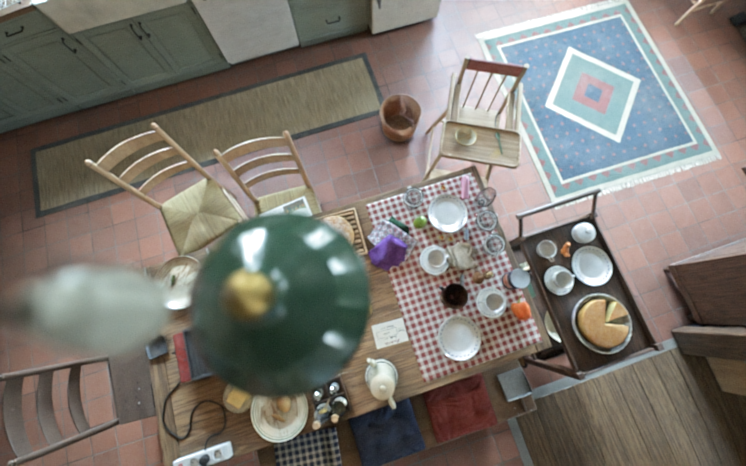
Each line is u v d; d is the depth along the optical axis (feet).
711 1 9.545
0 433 7.029
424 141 8.549
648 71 8.967
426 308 5.178
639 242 7.884
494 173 8.328
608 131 8.556
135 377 5.885
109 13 6.611
